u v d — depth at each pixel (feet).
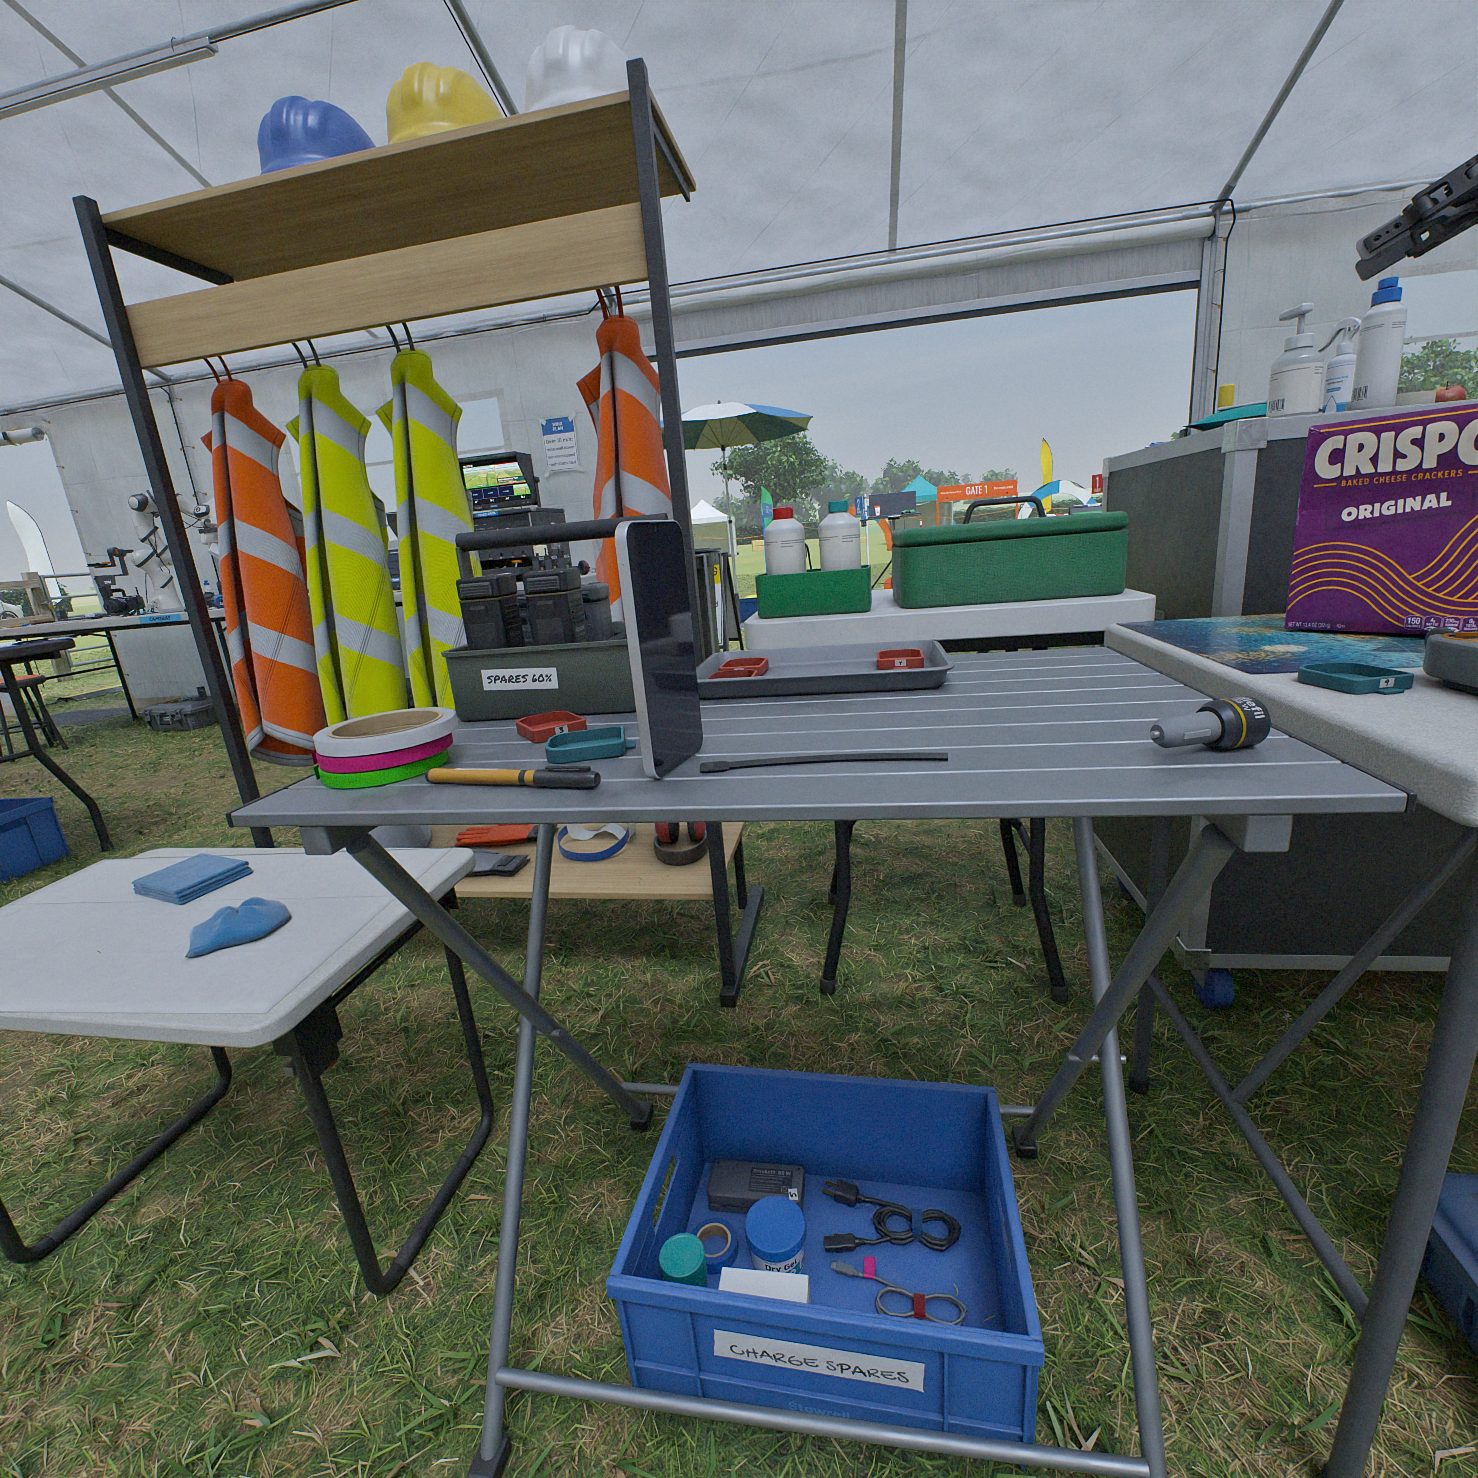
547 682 2.158
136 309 3.869
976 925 4.931
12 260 11.203
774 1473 2.112
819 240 11.252
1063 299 11.219
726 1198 2.919
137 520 13.884
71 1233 3.116
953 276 11.392
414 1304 2.702
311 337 3.760
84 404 14.771
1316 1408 2.132
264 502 4.211
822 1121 2.994
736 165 9.837
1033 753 1.471
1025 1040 3.804
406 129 3.433
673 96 8.846
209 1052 4.290
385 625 4.197
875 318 11.725
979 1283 2.577
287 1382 2.463
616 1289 2.177
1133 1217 2.008
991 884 5.465
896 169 9.914
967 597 3.532
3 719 12.751
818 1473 2.102
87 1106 3.907
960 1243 2.730
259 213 3.838
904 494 25.304
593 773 1.485
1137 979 1.702
